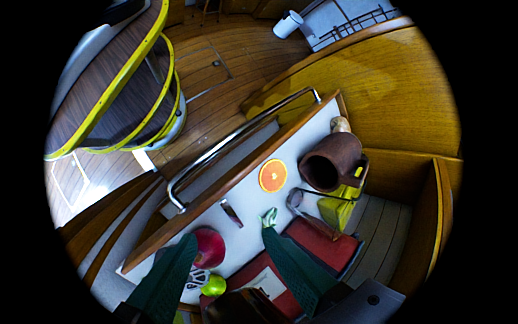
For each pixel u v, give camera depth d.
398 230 0.212
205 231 0.171
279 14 0.978
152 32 0.099
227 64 0.987
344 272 0.119
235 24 0.918
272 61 1.220
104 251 0.098
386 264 0.161
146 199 0.465
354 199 0.310
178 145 0.897
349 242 0.164
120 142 0.245
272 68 1.231
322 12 0.815
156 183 0.682
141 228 0.309
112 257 0.111
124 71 0.096
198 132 0.966
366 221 0.360
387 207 0.321
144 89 0.261
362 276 0.196
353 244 0.155
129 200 0.330
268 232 0.101
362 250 0.278
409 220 0.193
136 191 0.413
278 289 0.157
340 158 0.200
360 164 0.213
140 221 0.330
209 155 0.197
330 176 0.285
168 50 0.267
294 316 0.091
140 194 0.442
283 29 1.055
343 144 0.222
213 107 0.997
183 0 0.349
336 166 0.195
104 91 0.083
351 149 0.216
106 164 0.558
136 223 0.300
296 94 0.276
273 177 0.252
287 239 0.084
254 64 1.119
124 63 0.091
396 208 0.280
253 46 1.077
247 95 1.133
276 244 0.079
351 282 0.205
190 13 0.638
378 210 0.350
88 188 0.427
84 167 0.401
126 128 0.251
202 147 0.997
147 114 0.284
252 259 0.256
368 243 0.282
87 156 0.422
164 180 0.841
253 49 1.084
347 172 0.205
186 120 0.903
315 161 0.303
